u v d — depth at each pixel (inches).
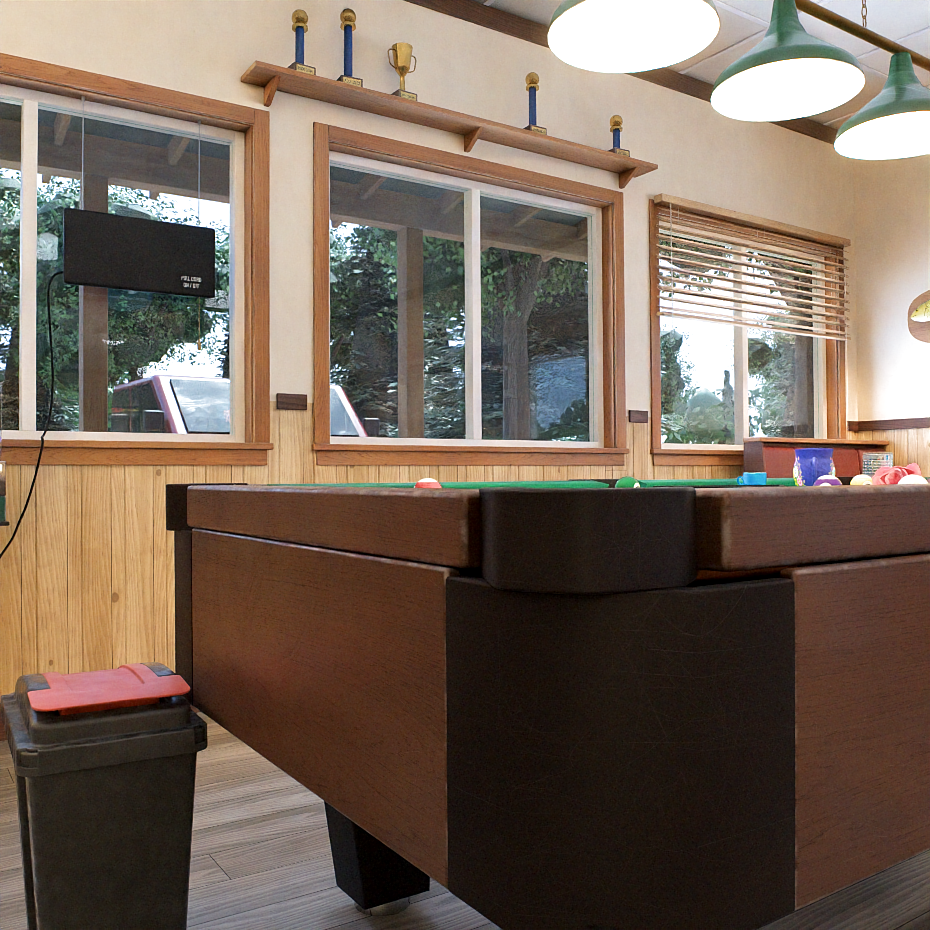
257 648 52.14
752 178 192.18
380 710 39.34
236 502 55.15
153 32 122.10
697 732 29.91
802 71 76.74
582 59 69.48
